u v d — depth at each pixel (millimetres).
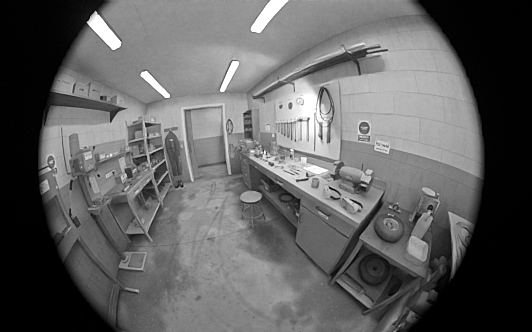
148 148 2060
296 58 1517
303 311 548
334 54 773
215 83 2526
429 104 278
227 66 1779
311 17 624
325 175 1274
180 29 620
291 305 635
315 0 385
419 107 380
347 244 677
